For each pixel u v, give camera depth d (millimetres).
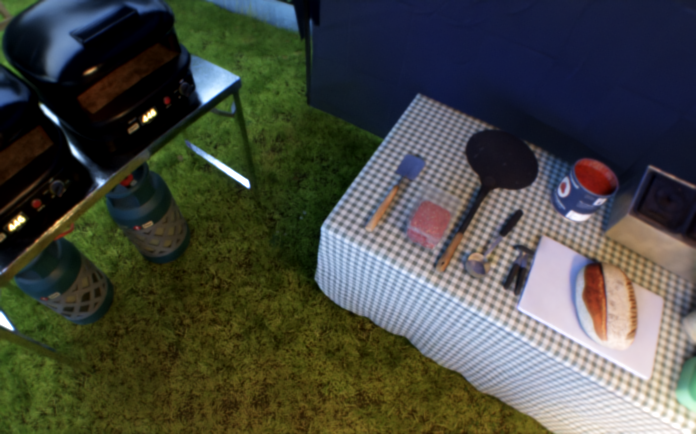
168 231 1817
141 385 1736
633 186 1114
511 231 1188
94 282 1750
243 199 2184
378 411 1660
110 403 1694
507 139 1352
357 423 1638
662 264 1101
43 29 1022
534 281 1094
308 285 1924
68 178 1105
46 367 1780
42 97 1136
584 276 1030
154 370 1758
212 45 2895
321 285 1631
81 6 1054
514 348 1115
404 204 1242
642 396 940
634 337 941
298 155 2300
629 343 937
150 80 1207
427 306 1228
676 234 1018
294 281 1949
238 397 1699
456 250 1162
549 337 1028
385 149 1351
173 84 1218
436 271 1132
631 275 1105
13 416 1667
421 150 1346
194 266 1990
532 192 1256
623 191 1176
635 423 1021
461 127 1398
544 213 1216
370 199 1254
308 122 2432
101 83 1217
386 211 1231
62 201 1162
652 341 996
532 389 1257
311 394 1700
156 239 1800
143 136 1273
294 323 1853
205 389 1703
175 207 1825
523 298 1072
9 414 1678
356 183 1285
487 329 1124
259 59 2762
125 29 1043
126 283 1974
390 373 1733
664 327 1024
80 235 2120
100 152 1250
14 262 1072
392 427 1627
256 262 2002
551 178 1283
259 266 1988
